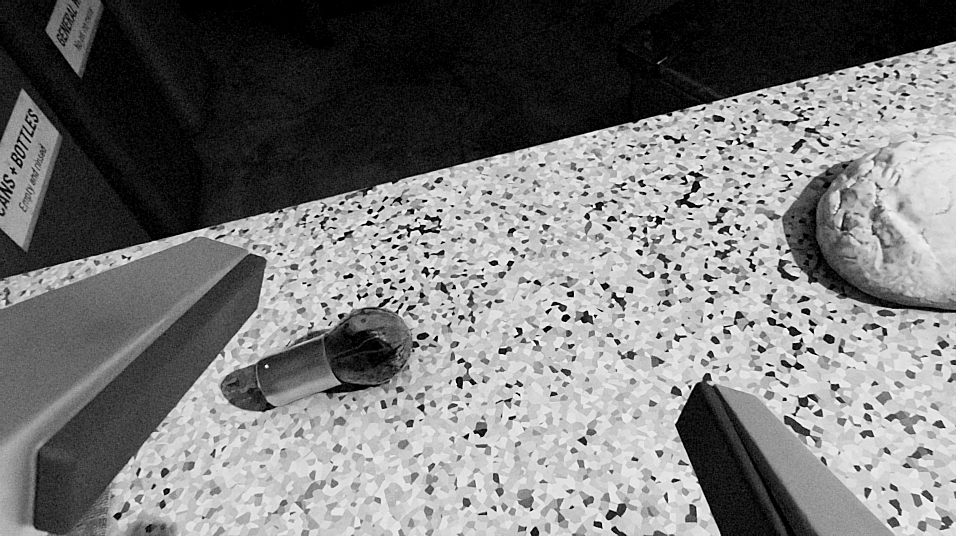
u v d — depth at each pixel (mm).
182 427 199
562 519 167
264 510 180
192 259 59
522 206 233
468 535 168
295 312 219
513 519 169
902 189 193
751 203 219
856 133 231
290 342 212
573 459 176
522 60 1508
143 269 54
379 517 174
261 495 182
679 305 199
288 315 219
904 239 184
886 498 159
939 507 156
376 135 1423
